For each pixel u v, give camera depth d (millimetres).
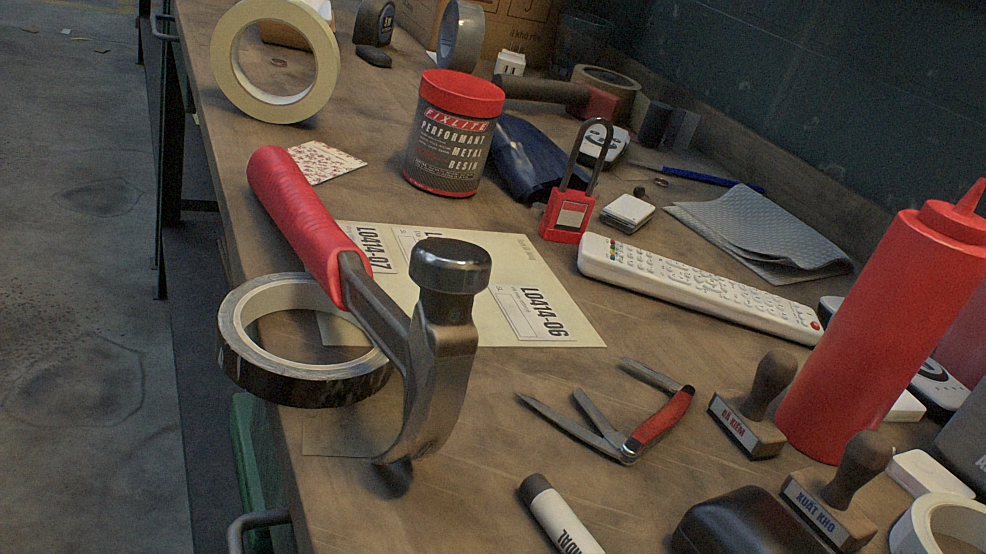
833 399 436
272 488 496
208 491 1064
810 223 858
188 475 1079
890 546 402
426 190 646
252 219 528
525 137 707
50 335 1536
